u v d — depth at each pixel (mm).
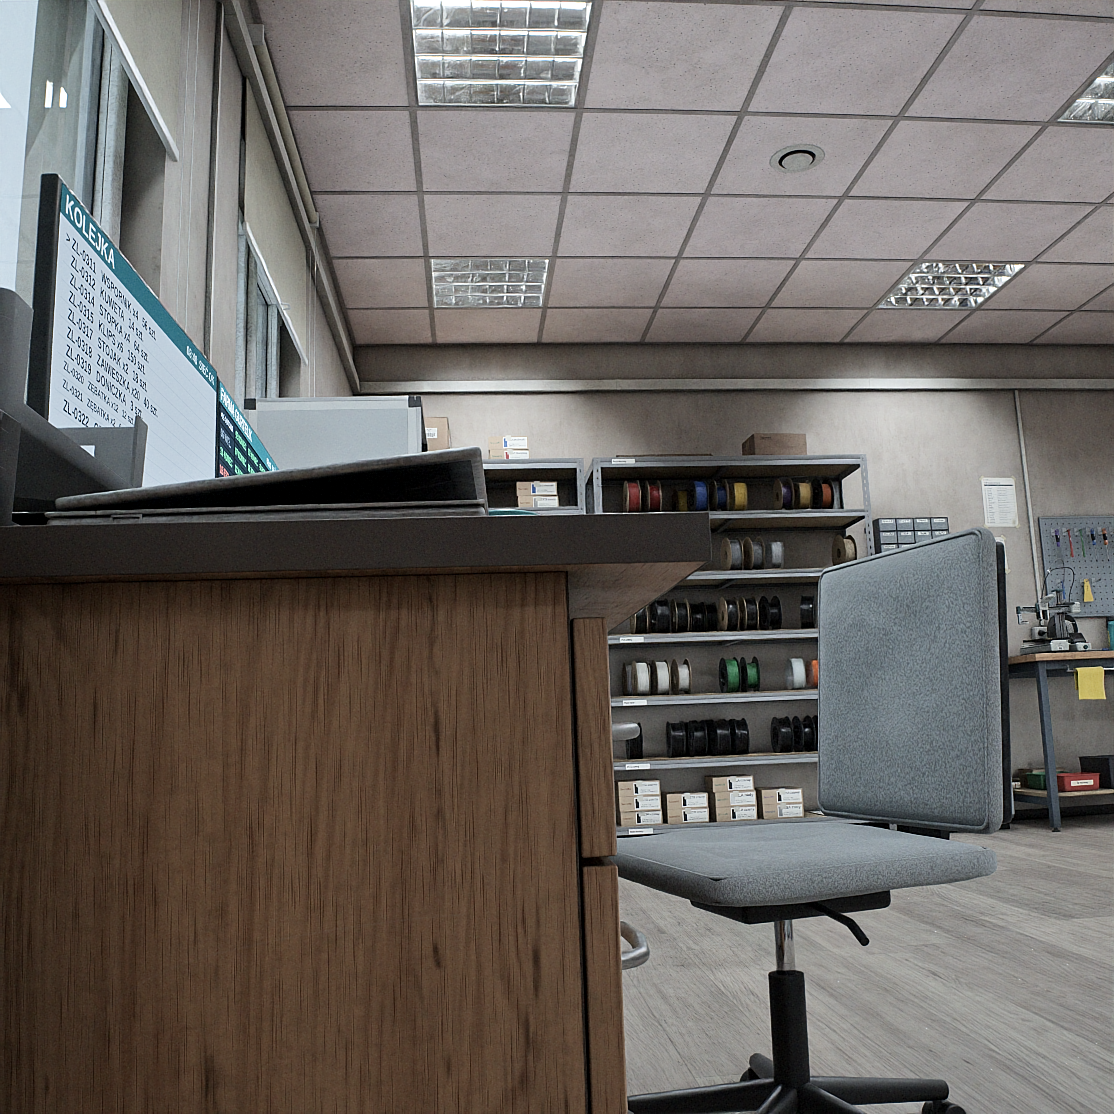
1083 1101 1605
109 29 1744
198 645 497
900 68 3489
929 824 1490
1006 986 2318
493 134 3824
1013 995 2241
